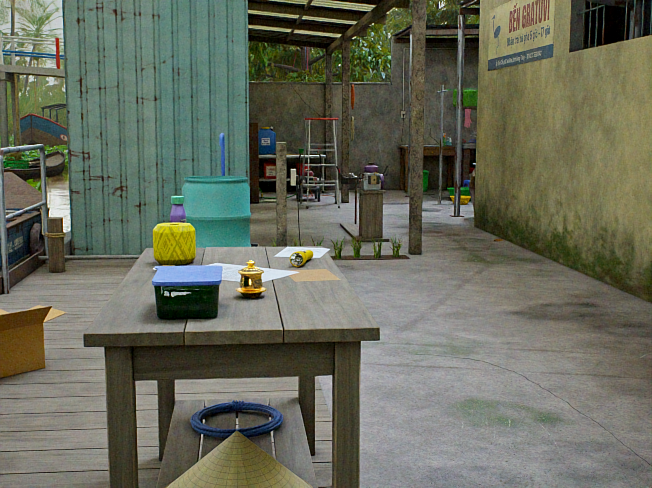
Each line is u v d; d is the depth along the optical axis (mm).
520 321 5014
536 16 7578
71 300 5555
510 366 4081
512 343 4510
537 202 7613
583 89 6575
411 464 2903
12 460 2918
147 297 2078
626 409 3470
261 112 14642
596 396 3634
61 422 3289
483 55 9225
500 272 6672
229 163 7301
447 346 4446
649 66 5520
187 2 7076
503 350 4370
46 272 6594
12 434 3161
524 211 7962
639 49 5654
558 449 3040
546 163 7381
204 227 5785
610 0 6087
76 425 3257
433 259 7305
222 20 7124
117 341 1730
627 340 4579
